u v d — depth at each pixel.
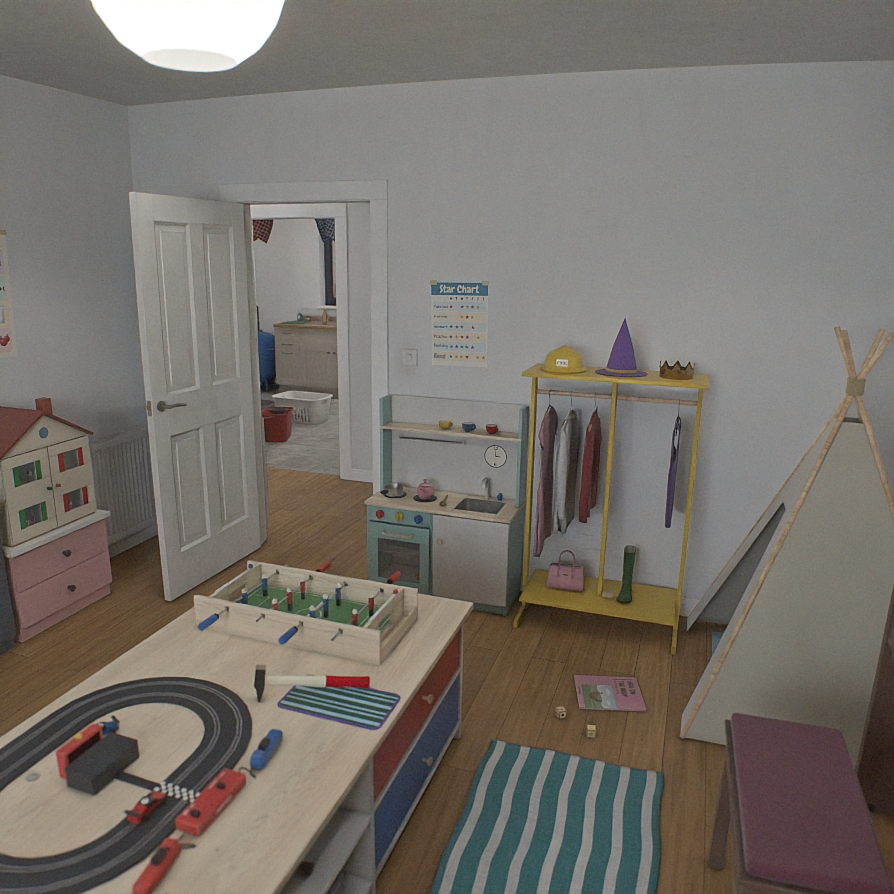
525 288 3.516
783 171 3.035
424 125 3.486
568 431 3.286
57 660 3.126
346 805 1.909
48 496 3.327
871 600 2.543
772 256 3.128
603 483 3.620
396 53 2.955
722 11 2.351
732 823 1.733
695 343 3.320
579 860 2.114
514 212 3.446
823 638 2.575
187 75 3.320
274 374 9.519
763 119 3.012
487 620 3.568
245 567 4.128
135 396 4.305
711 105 3.064
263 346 9.331
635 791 2.397
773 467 3.335
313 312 9.439
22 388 3.546
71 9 2.384
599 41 2.736
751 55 2.846
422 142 3.509
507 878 2.049
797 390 3.223
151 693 1.970
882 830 2.221
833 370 3.155
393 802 2.061
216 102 3.812
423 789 2.310
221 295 3.817
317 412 7.648
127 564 4.131
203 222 3.614
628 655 3.262
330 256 9.317
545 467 3.390
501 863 2.102
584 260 3.394
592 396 3.291
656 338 3.372
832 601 2.581
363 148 3.612
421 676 2.098
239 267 3.923
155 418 3.450
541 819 2.276
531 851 2.148
